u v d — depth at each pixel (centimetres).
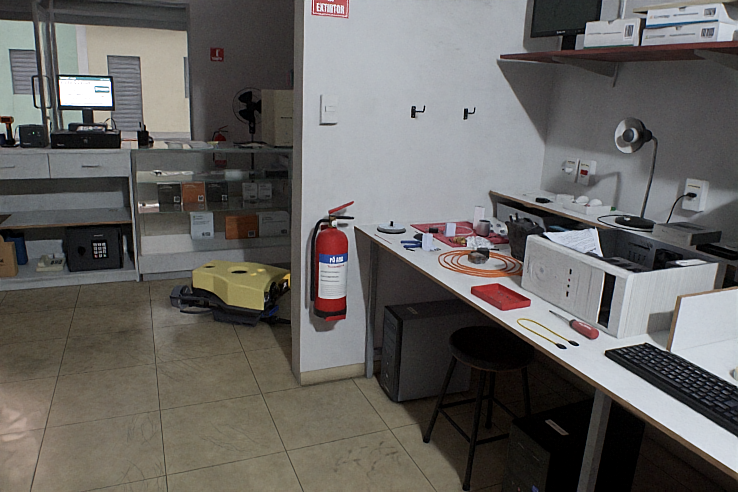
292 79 652.0
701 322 136.9
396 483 198.4
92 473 194.9
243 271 331.6
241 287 305.5
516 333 145.3
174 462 203.5
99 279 382.3
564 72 265.3
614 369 125.5
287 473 201.0
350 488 194.8
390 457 212.7
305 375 261.4
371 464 208.1
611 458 166.0
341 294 239.6
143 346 293.2
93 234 374.9
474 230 250.0
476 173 269.9
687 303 132.5
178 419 230.3
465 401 222.1
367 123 241.0
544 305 163.3
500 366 188.0
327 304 238.6
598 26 206.3
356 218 251.0
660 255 170.3
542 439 158.9
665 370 121.3
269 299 314.8
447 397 257.4
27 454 202.6
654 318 145.4
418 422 236.6
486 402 254.4
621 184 238.1
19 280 358.5
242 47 661.4
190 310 343.5
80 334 303.1
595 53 199.9
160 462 203.1
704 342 139.7
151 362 276.7
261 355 289.9
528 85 268.3
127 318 327.1
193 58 643.4
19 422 221.5
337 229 237.4
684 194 206.4
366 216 252.7
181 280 395.4
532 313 156.8
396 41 236.2
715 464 94.2
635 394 114.8
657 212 222.0
